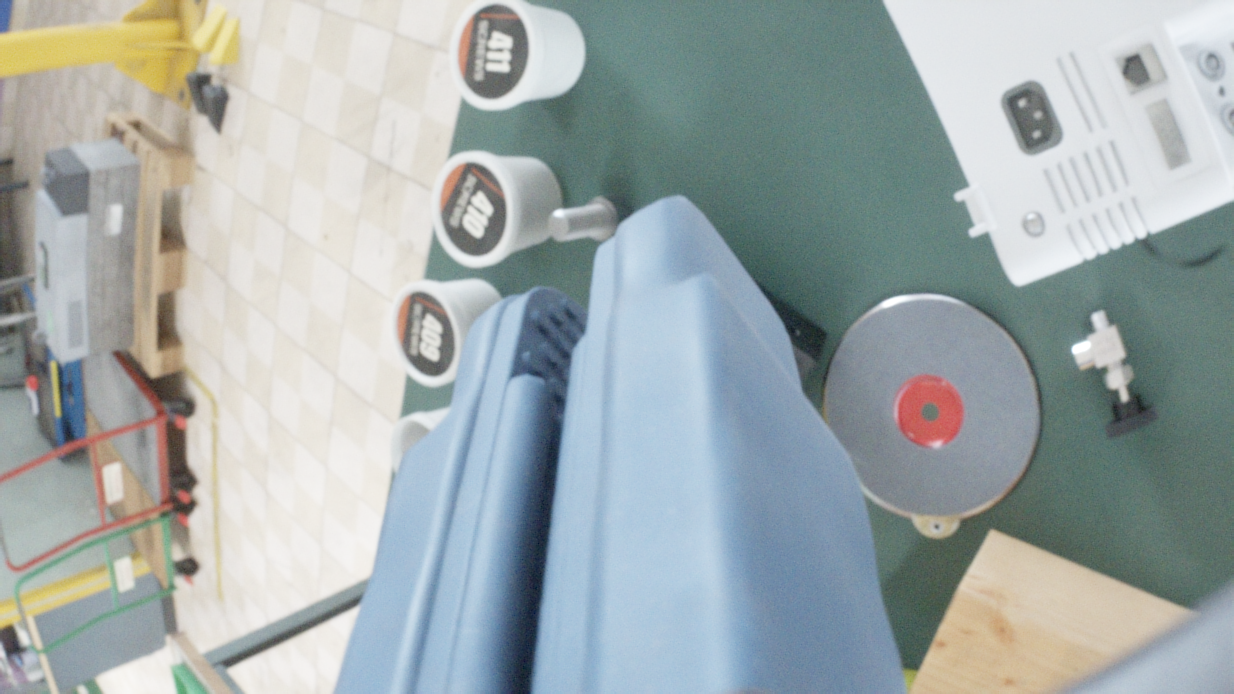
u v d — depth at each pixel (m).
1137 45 0.297
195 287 2.673
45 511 3.160
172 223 2.709
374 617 0.068
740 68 0.557
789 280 0.569
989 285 0.491
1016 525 0.506
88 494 3.379
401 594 0.068
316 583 2.581
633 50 0.601
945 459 0.521
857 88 0.514
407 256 1.986
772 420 0.070
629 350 0.074
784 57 0.538
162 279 2.614
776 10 0.533
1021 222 0.348
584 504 0.064
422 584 0.067
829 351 0.563
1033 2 0.321
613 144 0.627
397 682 0.059
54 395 3.315
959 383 0.508
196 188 2.558
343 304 2.169
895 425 0.538
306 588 2.633
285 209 2.254
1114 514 0.464
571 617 0.055
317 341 2.274
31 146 3.797
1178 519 0.437
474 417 0.086
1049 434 0.484
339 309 2.184
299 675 2.857
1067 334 0.467
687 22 0.572
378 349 2.118
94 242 2.468
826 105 0.529
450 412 0.089
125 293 2.663
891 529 0.559
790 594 0.053
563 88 0.632
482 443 0.081
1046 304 0.472
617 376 0.072
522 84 0.581
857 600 0.065
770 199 0.565
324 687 2.756
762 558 0.052
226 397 2.677
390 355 2.094
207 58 2.402
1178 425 0.431
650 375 0.070
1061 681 0.412
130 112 2.764
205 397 2.781
